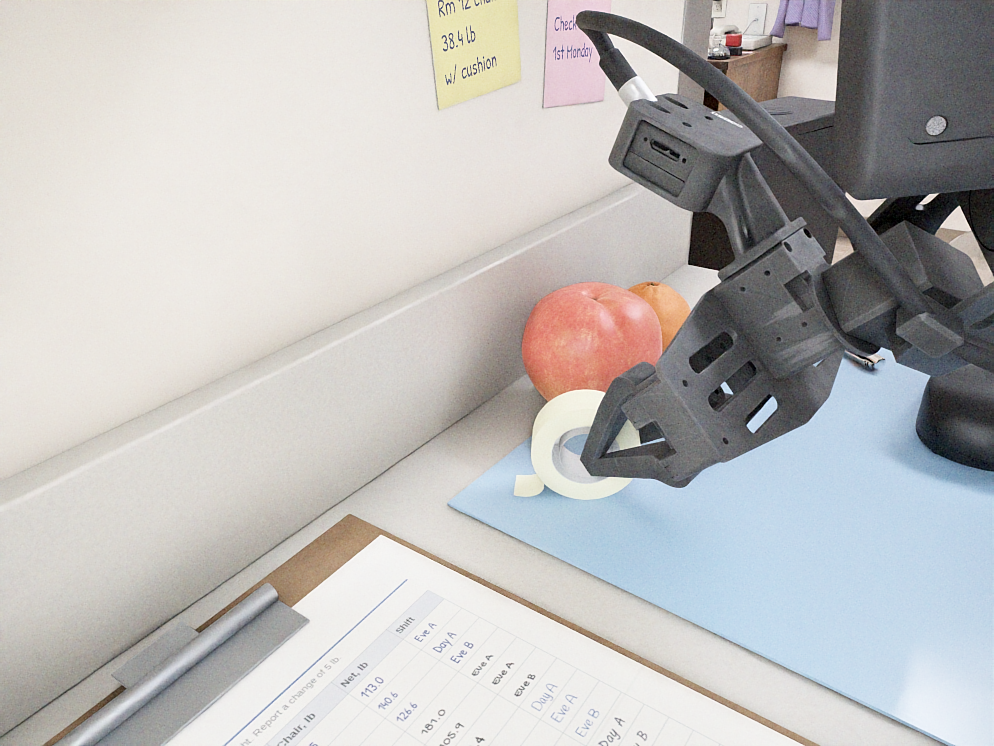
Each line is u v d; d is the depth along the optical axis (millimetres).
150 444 303
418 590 339
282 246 350
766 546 359
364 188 381
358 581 346
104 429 305
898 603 326
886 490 393
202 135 304
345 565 355
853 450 425
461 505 394
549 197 516
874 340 287
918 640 308
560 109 499
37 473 281
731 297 305
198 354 330
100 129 273
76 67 261
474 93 426
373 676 299
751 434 279
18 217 259
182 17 286
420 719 282
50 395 284
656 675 295
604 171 566
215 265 325
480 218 462
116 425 308
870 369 504
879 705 283
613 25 276
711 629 317
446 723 280
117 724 281
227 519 344
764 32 3113
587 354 420
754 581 340
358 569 352
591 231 538
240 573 359
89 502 289
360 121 367
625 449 362
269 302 353
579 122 521
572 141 520
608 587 343
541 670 299
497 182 466
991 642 306
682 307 505
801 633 313
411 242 419
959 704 282
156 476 309
